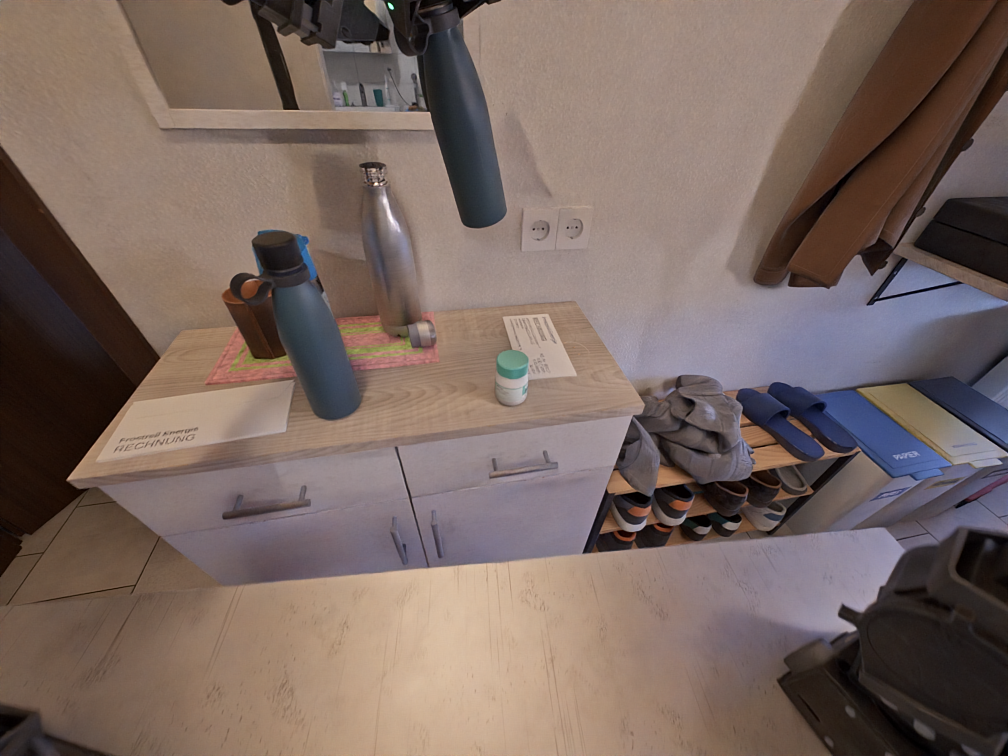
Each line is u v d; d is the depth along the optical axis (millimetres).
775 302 1013
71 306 659
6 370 1160
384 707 319
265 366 650
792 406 1119
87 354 1346
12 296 1145
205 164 579
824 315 1086
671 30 583
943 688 229
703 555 425
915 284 1076
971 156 836
